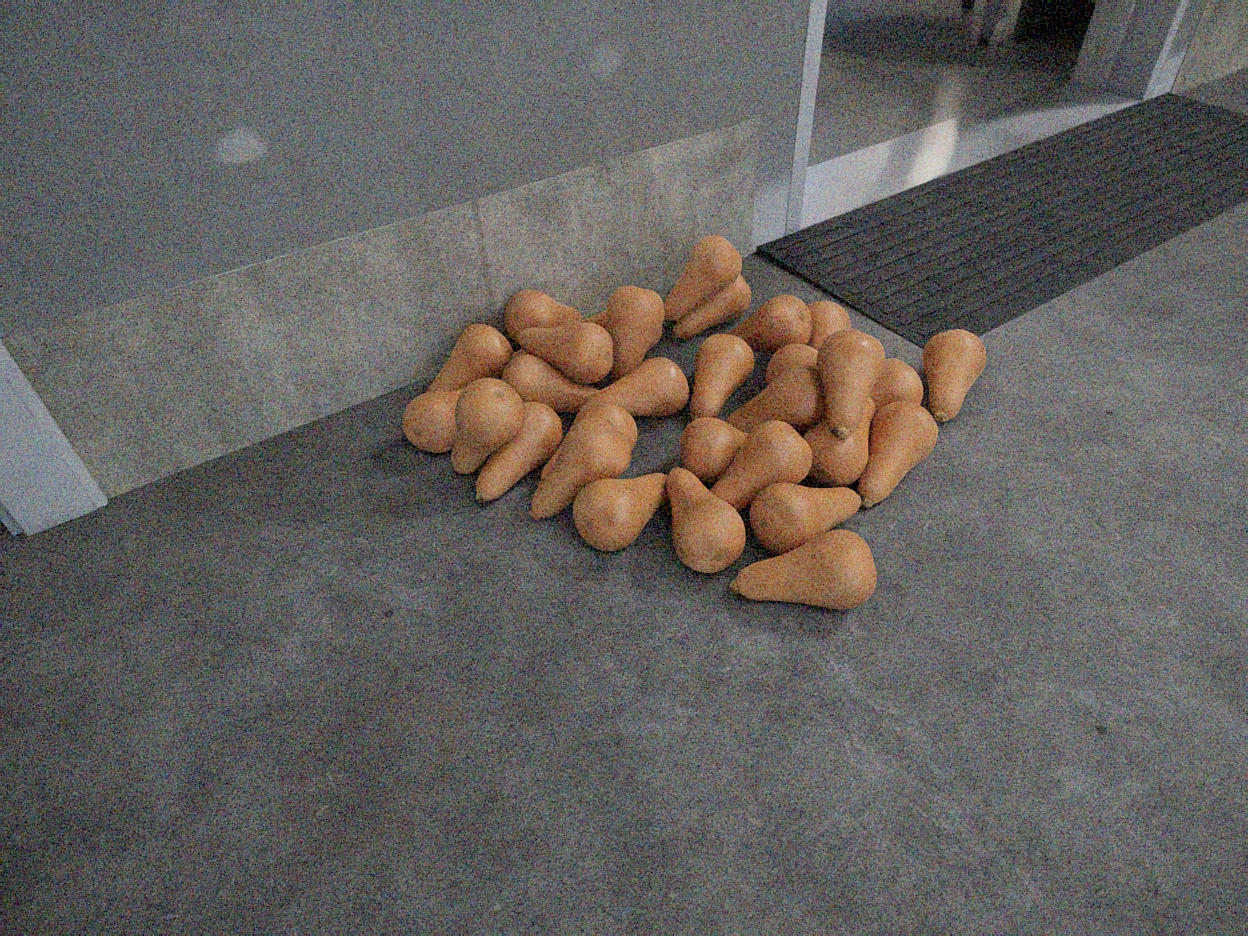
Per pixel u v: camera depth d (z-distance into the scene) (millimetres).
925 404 898
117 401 782
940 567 722
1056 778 573
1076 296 1057
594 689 641
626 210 1001
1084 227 1195
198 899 533
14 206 652
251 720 632
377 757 605
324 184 780
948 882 524
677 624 686
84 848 561
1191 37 1534
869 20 2106
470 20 772
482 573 737
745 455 747
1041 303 1047
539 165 900
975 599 694
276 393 872
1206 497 775
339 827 566
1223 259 1115
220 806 580
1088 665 641
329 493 825
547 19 814
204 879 543
